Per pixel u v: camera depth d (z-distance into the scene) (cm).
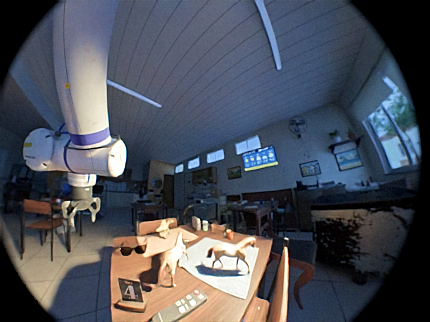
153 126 234.3
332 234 42.4
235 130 274.7
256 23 50.3
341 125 110.1
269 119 219.0
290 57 76.6
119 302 9.1
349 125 96.5
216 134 295.0
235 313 10.5
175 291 18.0
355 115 76.7
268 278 58.5
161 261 32.7
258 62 95.5
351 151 93.6
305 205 127.0
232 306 12.7
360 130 74.4
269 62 92.0
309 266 30.8
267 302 20.4
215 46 81.1
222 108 192.3
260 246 40.5
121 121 193.6
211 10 43.3
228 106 186.5
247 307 11.8
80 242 79.3
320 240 50.1
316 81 95.1
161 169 520.9
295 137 189.9
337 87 85.9
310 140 163.0
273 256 55.5
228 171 316.9
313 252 39.0
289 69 93.5
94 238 105.9
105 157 15.2
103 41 5.7
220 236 60.3
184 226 82.8
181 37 68.8
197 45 79.6
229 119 227.6
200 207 301.2
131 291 12.0
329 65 61.7
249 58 92.3
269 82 123.6
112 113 162.5
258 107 183.7
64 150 10.4
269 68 100.7
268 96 152.3
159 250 41.2
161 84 128.7
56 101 77.4
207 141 337.3
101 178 458.7
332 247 38.1
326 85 93.3
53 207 53.1
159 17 44.7
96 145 13.7
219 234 63.8
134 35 54.8
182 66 105.3
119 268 22.1
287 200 177.1
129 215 302.5
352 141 90.6
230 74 119.2
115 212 307.2
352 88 61.3
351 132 88.6
